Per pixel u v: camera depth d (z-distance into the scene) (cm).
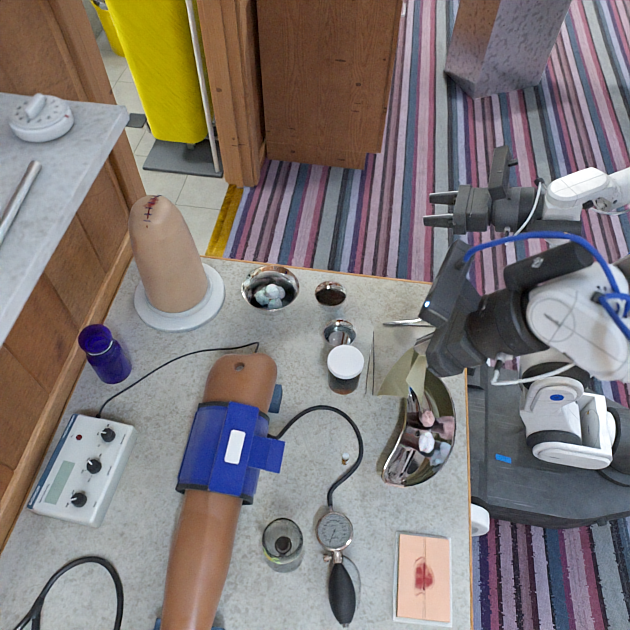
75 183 56.7
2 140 60.4
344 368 92.2
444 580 79.6
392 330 107.3
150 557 81.5
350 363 92.8
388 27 191.8
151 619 76.6
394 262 215.5
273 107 226.0
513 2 244.9
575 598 146.6
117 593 77.6
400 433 94.6
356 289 113.1
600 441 137.9
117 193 108.0
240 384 85.1
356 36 196.1
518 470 149.9
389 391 83.6
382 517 86.2
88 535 82.9
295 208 231.4
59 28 81.5
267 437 86.2
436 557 81.5
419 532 85.1
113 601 77.8
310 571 81.2
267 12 192.6
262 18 194.7
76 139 60.9
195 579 71.3
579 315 52.1
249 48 199.4
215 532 74.6
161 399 96.8
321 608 78.3
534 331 56.6
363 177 244.6
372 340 104.8
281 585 79.9
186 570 71.8
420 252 219.1
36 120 59.0
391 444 93.4
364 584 80.4
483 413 157.3
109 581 79.3
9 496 82.2
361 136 232.5
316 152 242.7
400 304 111.2
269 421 88.3
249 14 192.7
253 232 222.3
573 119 277.2
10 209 52.7
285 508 86.5
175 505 86.1
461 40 276.8
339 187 240.1
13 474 84.0
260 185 239.0
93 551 81.6
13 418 82.0
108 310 107.7
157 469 89.4
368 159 252.1
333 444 93.0
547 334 55.6
